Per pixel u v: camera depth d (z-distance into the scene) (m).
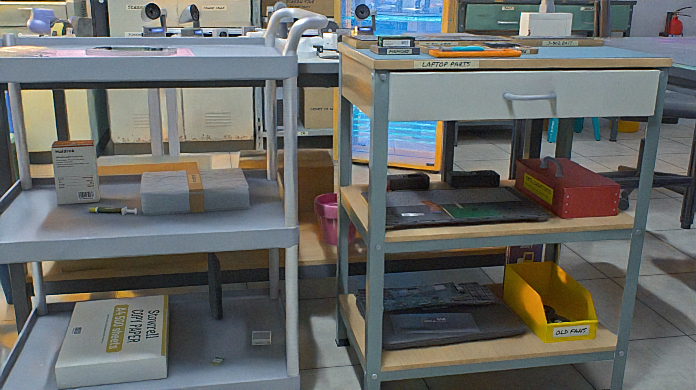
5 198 1.468
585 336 1.622
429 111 1.334
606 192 1.539
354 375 1.722
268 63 1.207
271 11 2.182
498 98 1.353
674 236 2.717
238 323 1.657
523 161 1.731
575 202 1.531
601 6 2.895
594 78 1.379
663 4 4.653
